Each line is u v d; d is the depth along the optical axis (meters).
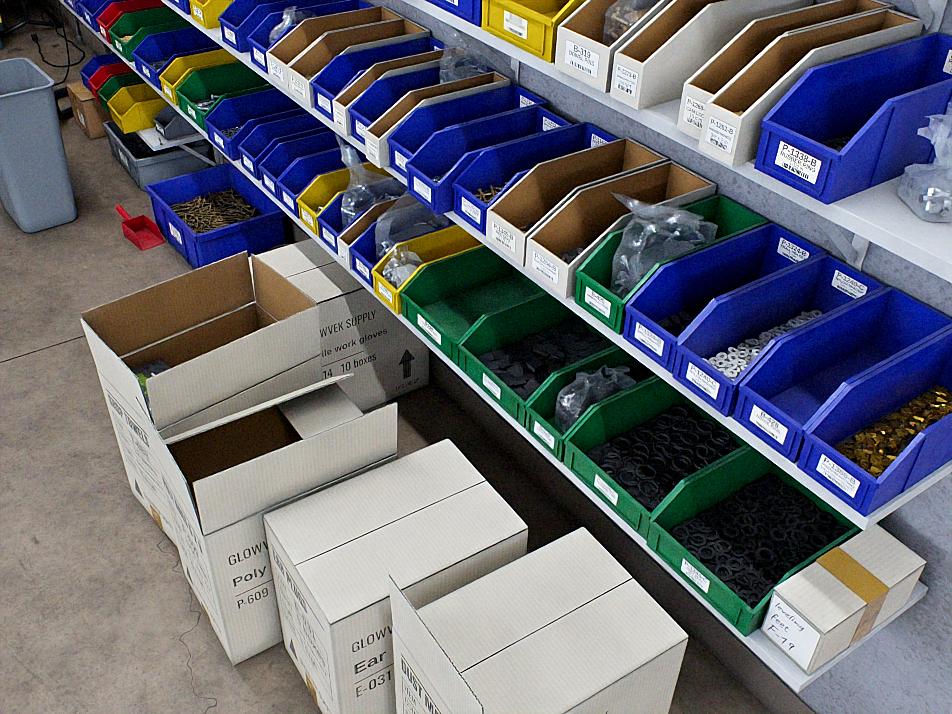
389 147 1.735
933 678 1.476
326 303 2.263
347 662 1.604
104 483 2.298
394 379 2.542
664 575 2.001
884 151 0.980
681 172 1.539
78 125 3.922
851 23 1.105
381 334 2.425
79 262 3.091
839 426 1.149
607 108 1.656
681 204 1.467
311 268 2.362
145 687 1.859
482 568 1.684
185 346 2.169
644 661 1.477
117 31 3.125
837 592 1.283
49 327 2.801
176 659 1.912
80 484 2.293
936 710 1.494
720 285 1.421
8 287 2.963
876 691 1.592
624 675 1.458
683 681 1.903
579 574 1.610
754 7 1.178
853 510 1.091
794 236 1.390
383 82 1.839
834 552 1.339
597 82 1.198
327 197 2.265
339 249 2.093
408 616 1.417
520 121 1.746
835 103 1.054
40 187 3.157
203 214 3.208
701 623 1.947
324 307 2.266
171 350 2.147
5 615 1.985
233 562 1.739
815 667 1.288
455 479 1.785
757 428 1.180
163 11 3.179
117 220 3.315
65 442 2.409
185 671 1.890
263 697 1.849
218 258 3.012
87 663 1.899
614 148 1.617
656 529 1.426
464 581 1.673
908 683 1.524
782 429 1.143
